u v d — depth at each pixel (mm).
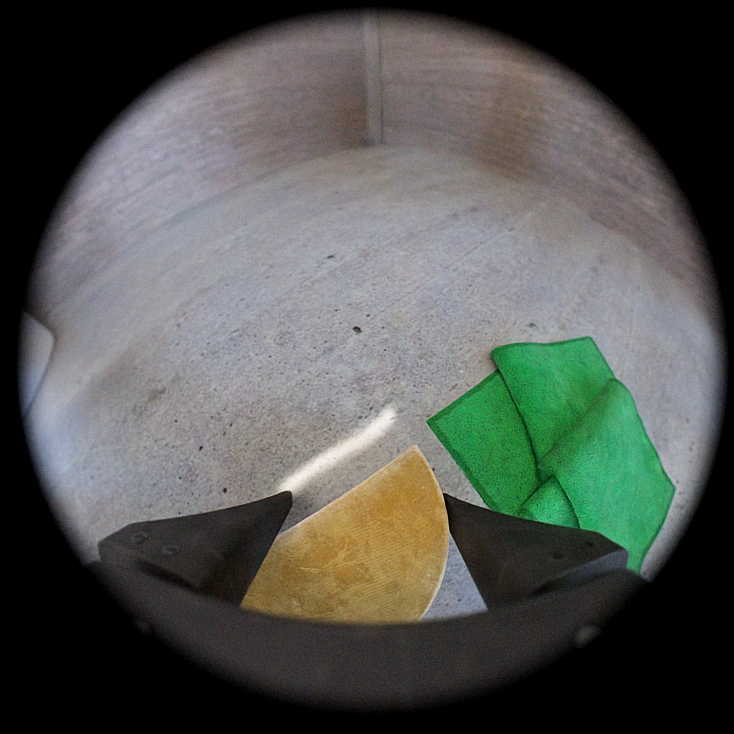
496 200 309
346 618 65
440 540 81
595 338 164
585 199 293
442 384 150
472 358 159
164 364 169
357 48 320
